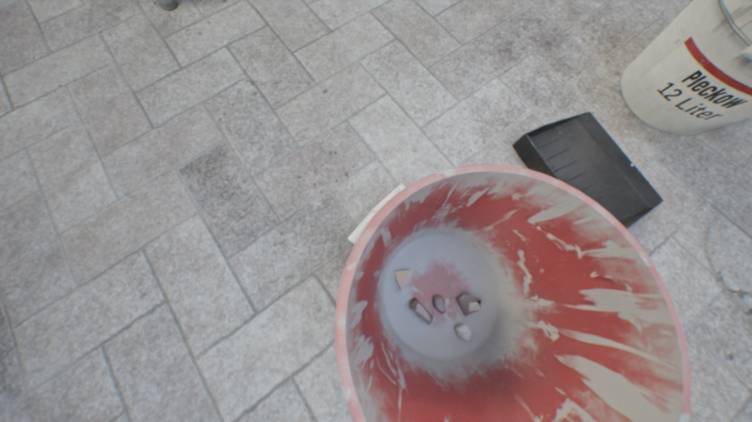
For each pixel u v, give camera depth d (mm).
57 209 463
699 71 403
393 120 519
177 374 386
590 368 244
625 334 225
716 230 451
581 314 269
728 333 402
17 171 486
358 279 226
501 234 348
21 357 393
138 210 463
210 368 388
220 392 379
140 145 502
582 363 252
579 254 261
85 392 379
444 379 331
